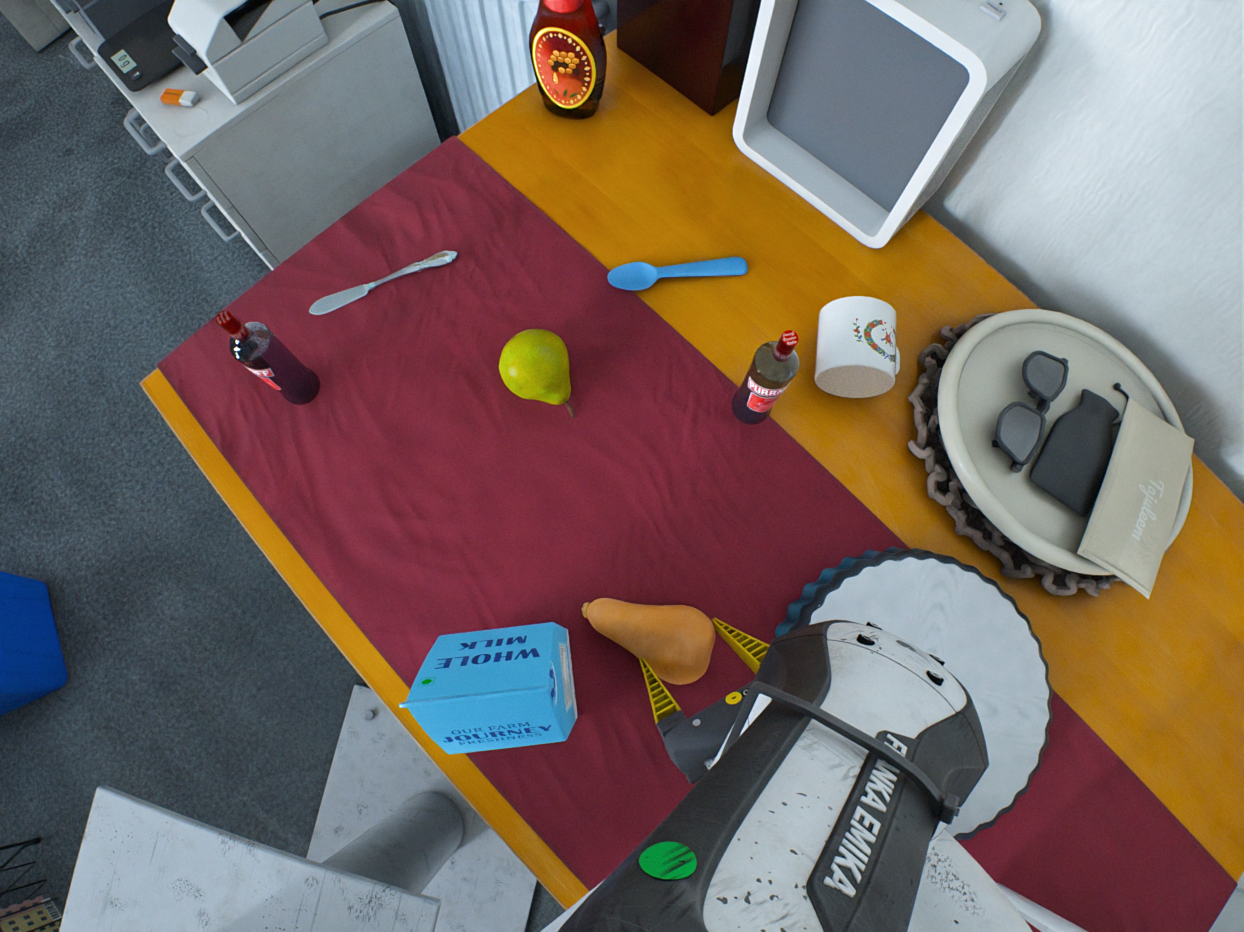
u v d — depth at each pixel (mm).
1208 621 598
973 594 572
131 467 1400
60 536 1354
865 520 628
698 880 122
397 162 1217
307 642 1298
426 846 968
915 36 533
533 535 622
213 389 663
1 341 1493
